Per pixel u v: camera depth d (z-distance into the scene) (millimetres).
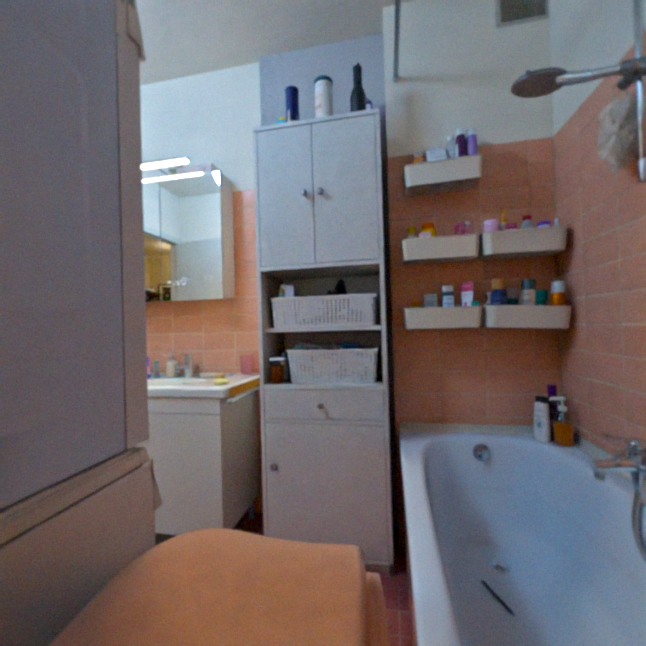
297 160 1492
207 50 1841
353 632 326
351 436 1440
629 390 1043
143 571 396
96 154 524
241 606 352
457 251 1402
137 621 324
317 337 1810
